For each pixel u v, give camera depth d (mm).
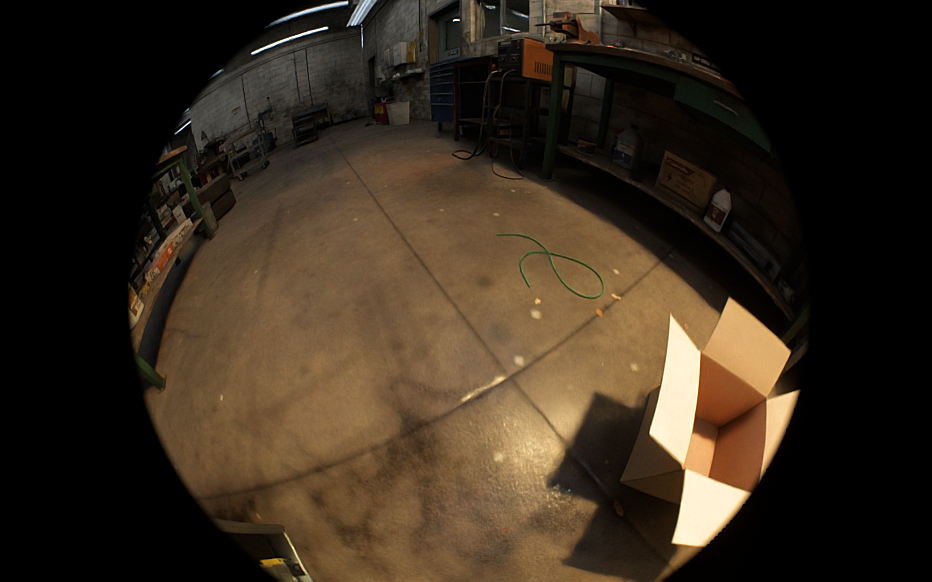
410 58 2782
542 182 1350
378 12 2657
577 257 855
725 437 322
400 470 408
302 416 463
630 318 663
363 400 509
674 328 341
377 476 394
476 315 678
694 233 1093
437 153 1796
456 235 938
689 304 697
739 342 287
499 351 603
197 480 229
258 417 437
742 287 772
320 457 403
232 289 764
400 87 3750
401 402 512
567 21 522
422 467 415
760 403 244
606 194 1305
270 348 585
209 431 359
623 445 420
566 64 1040
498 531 322
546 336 630
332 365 565
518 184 1307
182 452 261
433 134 2459
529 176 1412
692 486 177
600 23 723
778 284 468
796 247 410
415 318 671
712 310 673
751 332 266
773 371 220
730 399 320
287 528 260
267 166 2742
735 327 292
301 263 853
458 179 1351
